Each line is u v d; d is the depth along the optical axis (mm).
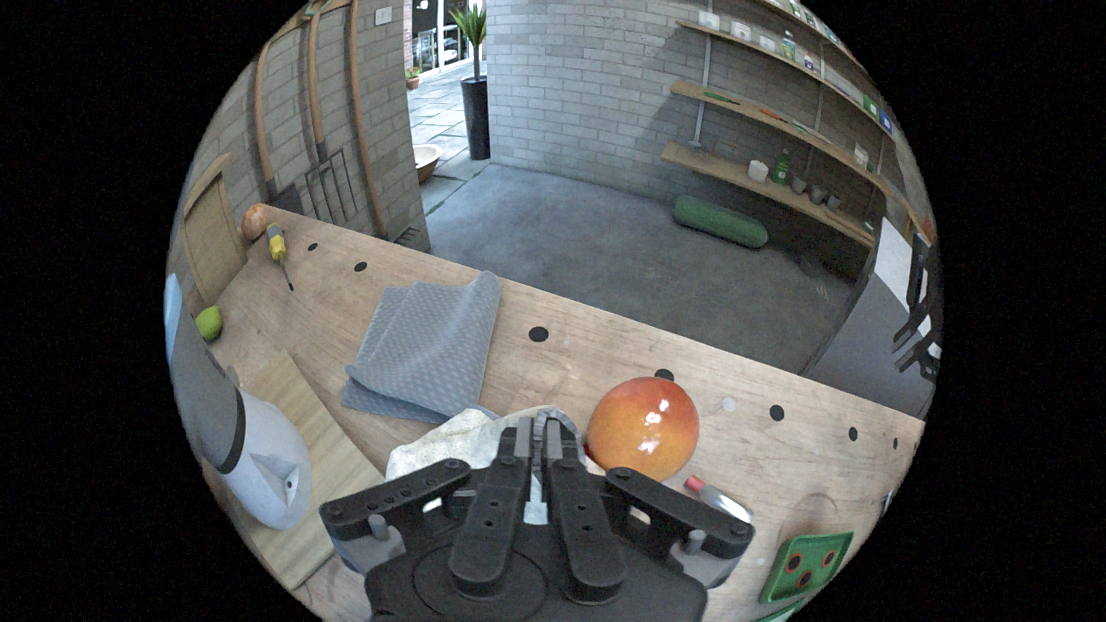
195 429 98
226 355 311
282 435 213
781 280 1751
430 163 2157
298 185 953
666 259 1818
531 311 377
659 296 1643
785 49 1023
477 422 276
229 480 136
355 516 78
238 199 707
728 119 1647
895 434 241
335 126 999
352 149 1130
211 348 314
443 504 112
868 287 523
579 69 1798
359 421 285
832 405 292
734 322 1545
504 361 336
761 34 1156
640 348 348
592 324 367
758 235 1808
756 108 1429
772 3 774
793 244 1937
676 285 1694
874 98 871
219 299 379
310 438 253
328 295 387
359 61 930
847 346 618
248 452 161
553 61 1812
